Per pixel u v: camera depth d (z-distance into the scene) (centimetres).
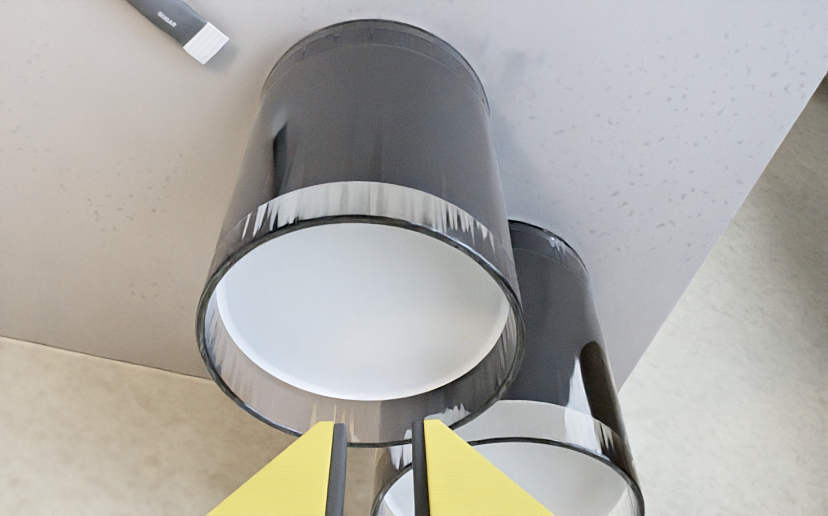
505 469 30.1
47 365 38.4
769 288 56.5
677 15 29.3
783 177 66.7
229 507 13.5
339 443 15.4
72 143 32.6
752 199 63.4
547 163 32.9
